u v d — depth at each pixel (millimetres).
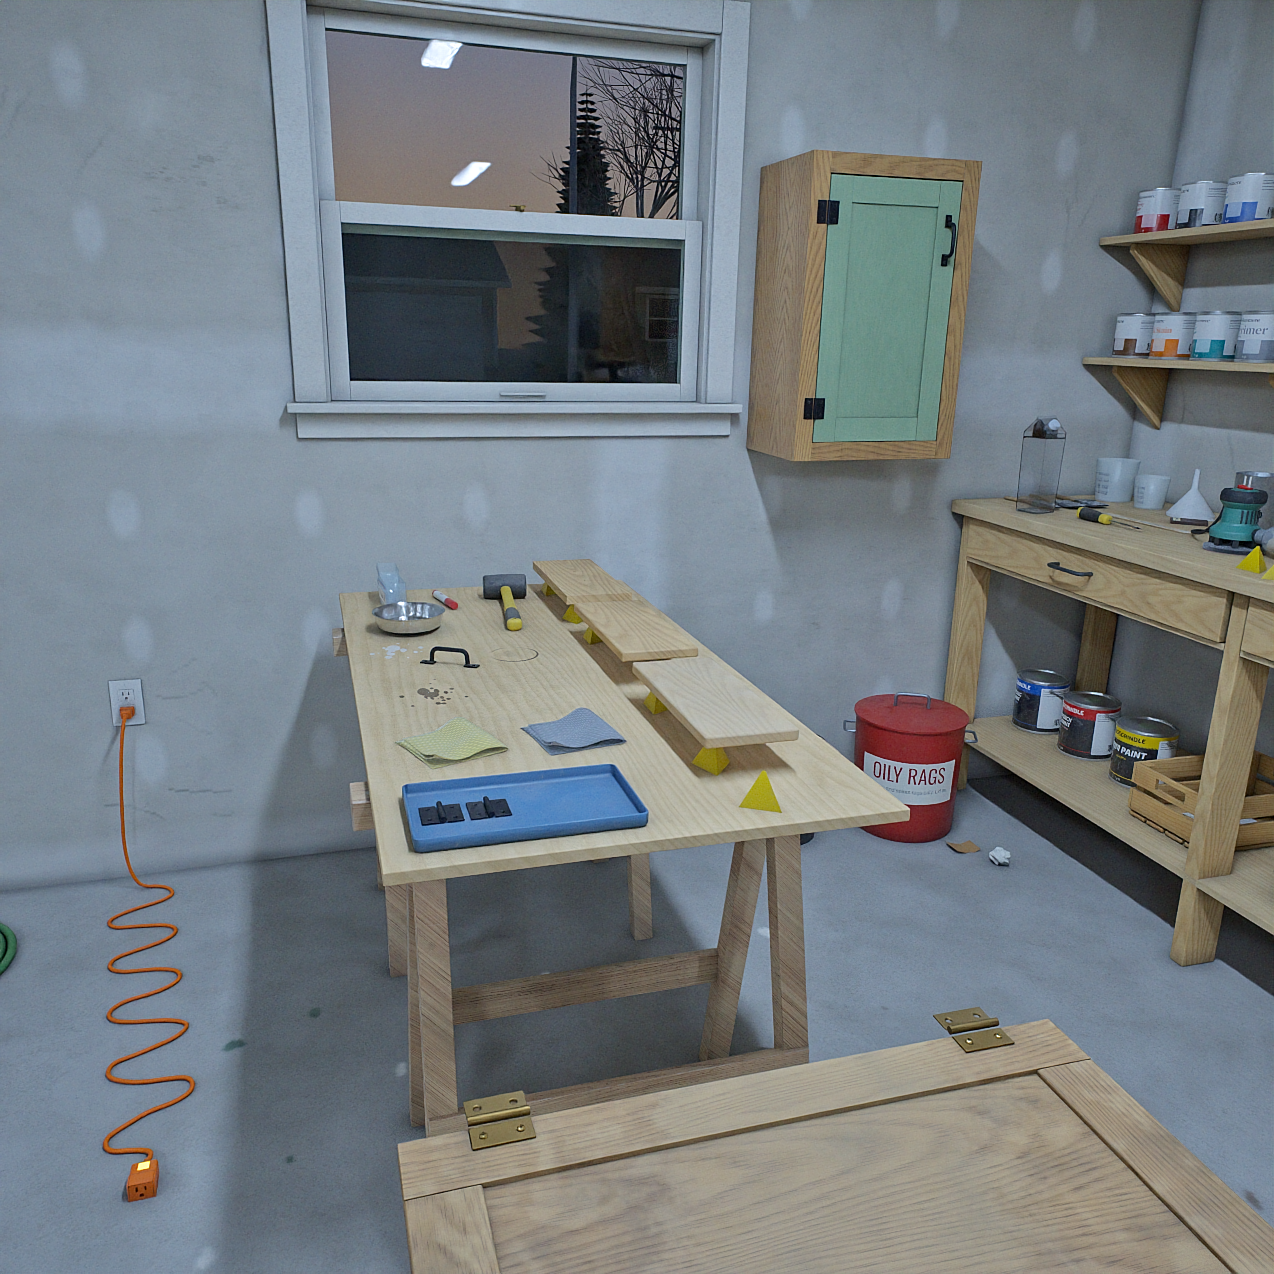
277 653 2658
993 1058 950
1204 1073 2069
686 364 2798
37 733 2547
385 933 2466
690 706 1616
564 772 1504
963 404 3028
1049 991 2308
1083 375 3116
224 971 2314
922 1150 848
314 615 2659
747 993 2272
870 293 2541
